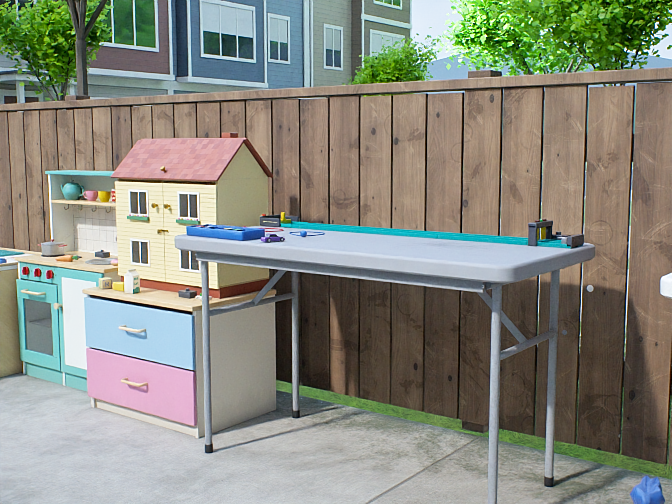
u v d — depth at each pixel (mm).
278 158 3465
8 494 2514
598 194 2676
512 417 2938
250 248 2548
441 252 2312
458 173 2970
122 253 3353
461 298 3013
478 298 2972
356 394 3343
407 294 3150
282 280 3519
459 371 3063
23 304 3762
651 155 2566
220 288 3060
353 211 3262
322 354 3428
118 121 4050
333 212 3321
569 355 2789
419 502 2454
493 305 2189
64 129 4311
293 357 3187
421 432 3055
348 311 3326
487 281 2083
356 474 2664
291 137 3412
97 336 3257
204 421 3009
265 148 3502
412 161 3079
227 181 3049
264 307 3223
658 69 2517
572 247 2403
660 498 1349
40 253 4137
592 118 2664
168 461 2776
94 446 2916
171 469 2707
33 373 3800
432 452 2855
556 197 2761
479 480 2615
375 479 2624
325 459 2792
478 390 3009
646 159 2576
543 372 2851
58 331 3620
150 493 2520
